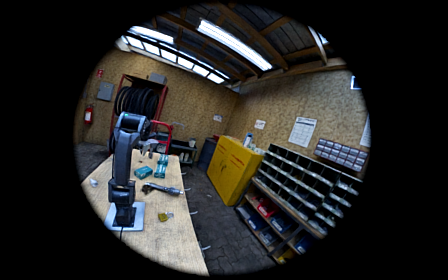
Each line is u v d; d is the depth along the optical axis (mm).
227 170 1789
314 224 627
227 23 1088
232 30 1207
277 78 1785
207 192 1832
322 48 798
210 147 2469
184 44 1766
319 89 1084
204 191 1834
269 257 771
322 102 1045
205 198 1653
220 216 1340
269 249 827
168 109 2279
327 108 985
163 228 307
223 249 832
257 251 850
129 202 254
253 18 880
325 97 1011
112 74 1476
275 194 1095
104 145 1811
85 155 1243
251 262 704
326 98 999
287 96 1549
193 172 2381
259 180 1362
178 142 2432
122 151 241
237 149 1696
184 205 471
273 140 1653
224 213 1422
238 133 2541
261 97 2103
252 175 1540
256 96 2249
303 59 1208
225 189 1695
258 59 1246
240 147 1644
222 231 1081
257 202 1348
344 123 800
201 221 1161
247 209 1524
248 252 828
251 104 2349
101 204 262
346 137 767
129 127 276
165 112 2271
